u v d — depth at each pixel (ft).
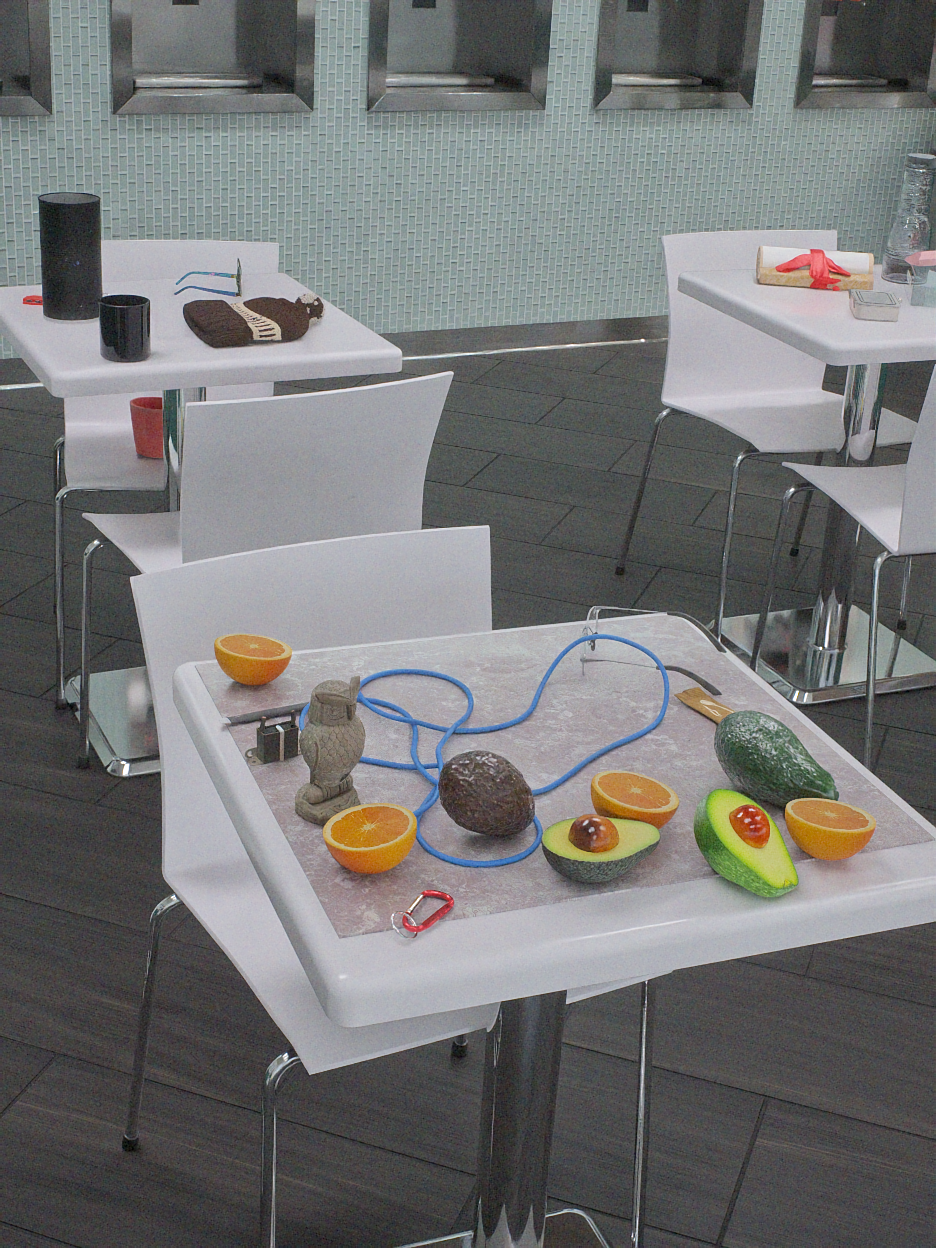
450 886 4.628
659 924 4.531
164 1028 8.064
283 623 6.610
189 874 6.629
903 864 4.866
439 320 18.661
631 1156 7.440
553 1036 5.636
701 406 12.537
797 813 4.813
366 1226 6.978
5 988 8.272
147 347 9.020
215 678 5.684
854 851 4.766
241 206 17.253
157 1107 7.561
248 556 6.511
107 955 8.561
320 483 8.793
